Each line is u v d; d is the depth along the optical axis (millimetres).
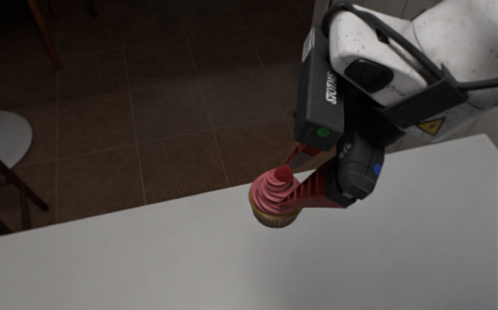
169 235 786
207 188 1685
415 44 298
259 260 757
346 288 727
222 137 1846
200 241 779
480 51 271
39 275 738
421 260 759
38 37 2259
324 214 815
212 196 838
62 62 2138
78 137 1841
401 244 778
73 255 761
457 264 755
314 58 348
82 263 752
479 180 865
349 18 312
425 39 292
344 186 348
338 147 372
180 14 2392
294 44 2237
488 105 295
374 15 305
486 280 737
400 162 892
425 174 873
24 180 1703
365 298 717
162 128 1875
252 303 711
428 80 293
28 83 2044
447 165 888
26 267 747
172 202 829
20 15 2377
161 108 1949
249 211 818
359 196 352
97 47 2212
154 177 1716
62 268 746
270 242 779
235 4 2455
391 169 880
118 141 1829
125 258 758
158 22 2346
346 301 714
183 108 1950
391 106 305
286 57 2172
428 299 717
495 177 870
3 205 1632
